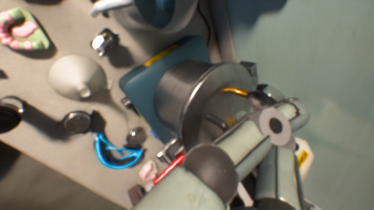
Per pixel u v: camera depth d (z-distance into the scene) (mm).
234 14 446
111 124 401
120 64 370
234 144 61
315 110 442
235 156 57
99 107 370
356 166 455
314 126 478
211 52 542
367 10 258
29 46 253
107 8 198
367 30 272
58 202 1232
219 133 314
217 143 64
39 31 262
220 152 55
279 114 68
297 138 510
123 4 206
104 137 400
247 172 57
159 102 341
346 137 423
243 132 64
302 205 56
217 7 455
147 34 388
